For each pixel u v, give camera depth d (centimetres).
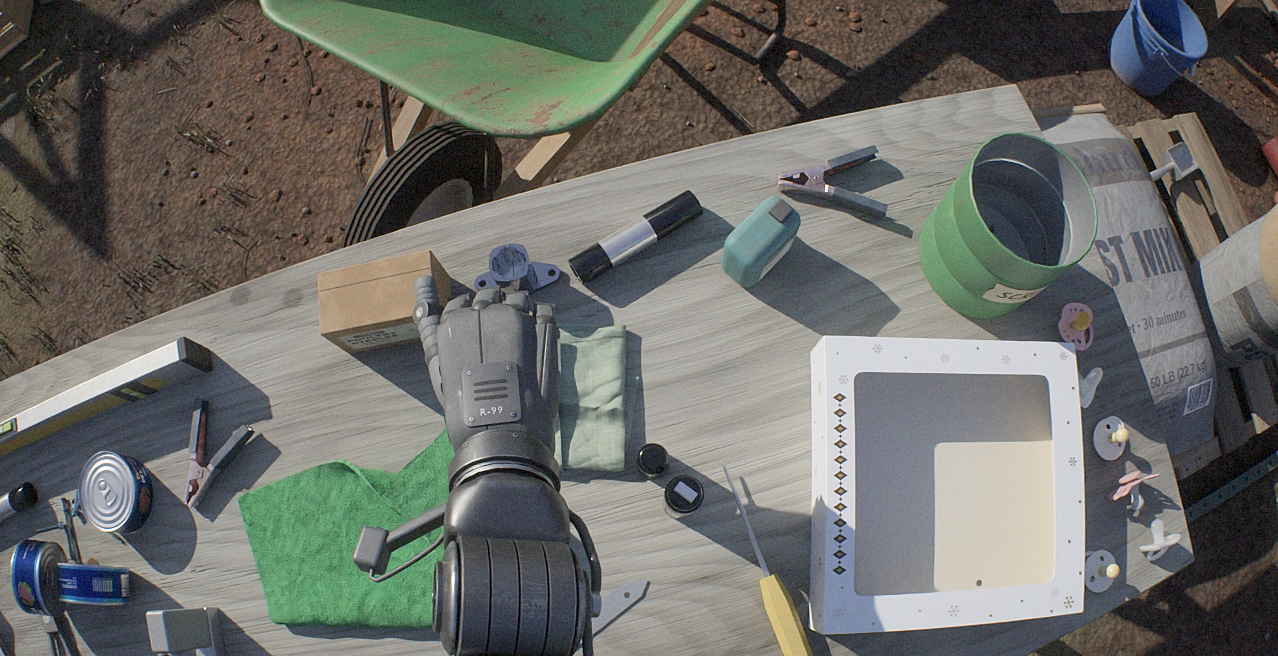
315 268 73.0
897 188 72.4
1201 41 140.1
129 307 156.6
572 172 158.6
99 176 167.4
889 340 62.4
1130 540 62.1
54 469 68.9
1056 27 165.7
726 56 164.7
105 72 177.4
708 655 62.2
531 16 126.7
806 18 167.1
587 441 66.5
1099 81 161.0
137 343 72.1
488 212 73.5
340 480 66.7
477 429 44.2
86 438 69.6
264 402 69.7
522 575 36.2
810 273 70.5
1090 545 62.4
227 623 64.2
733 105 161.2
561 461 65.6
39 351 155.3
